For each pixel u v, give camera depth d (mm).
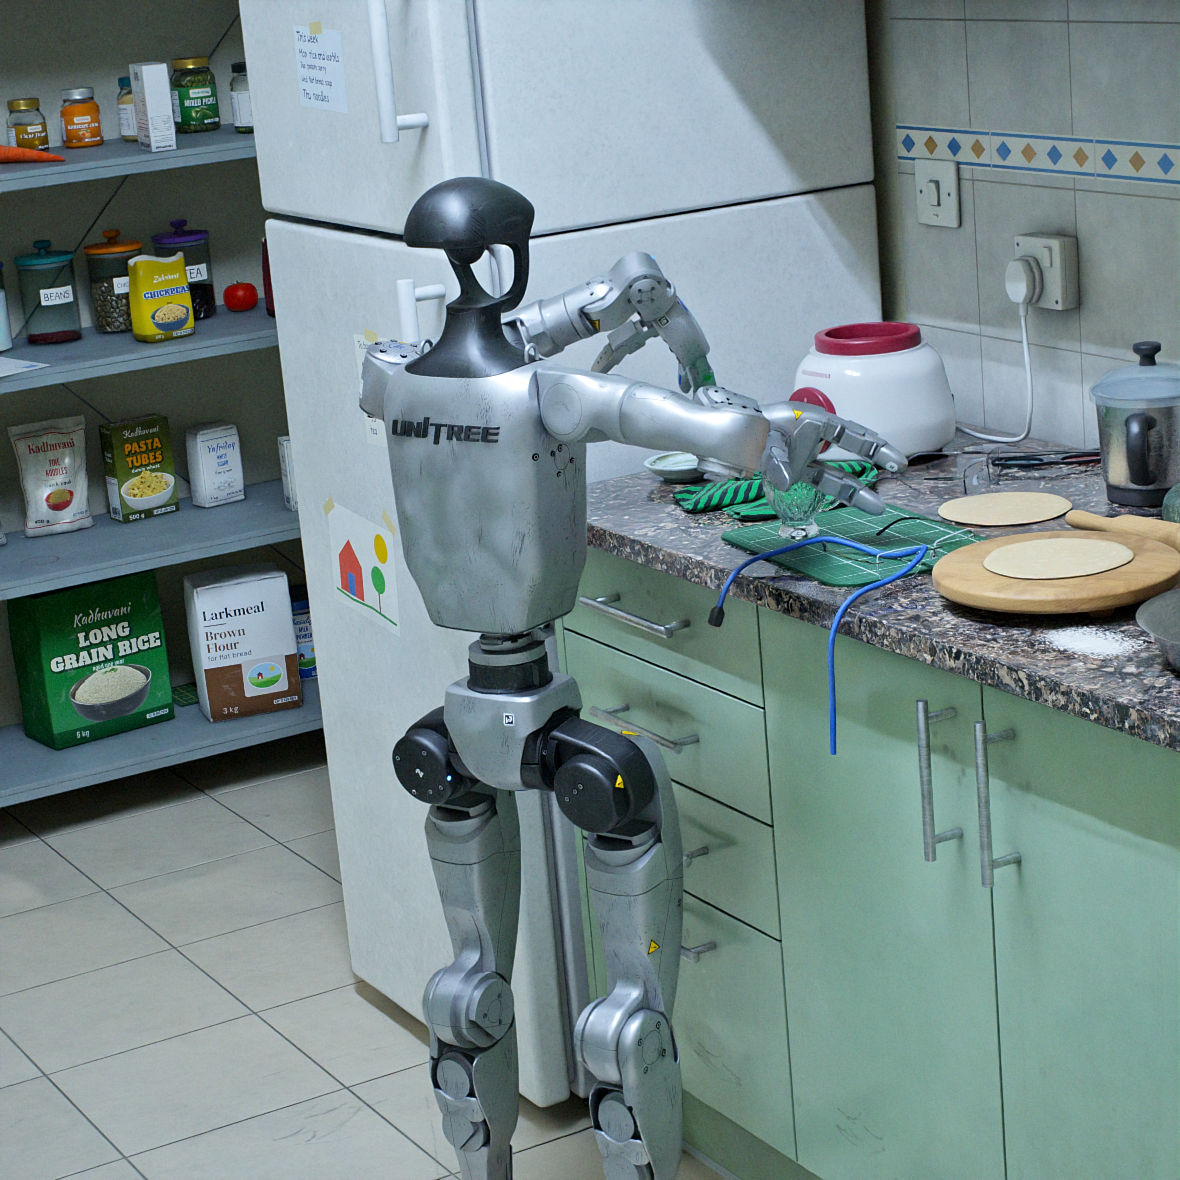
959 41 3427
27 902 4647
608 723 3366
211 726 5090
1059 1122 2696
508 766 2987
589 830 2974
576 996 3612
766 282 3550
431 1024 3190
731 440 2717
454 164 3295
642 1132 3042
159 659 5112
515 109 3322
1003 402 3500
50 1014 4173
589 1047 3033
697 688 3153
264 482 5369
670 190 3452
